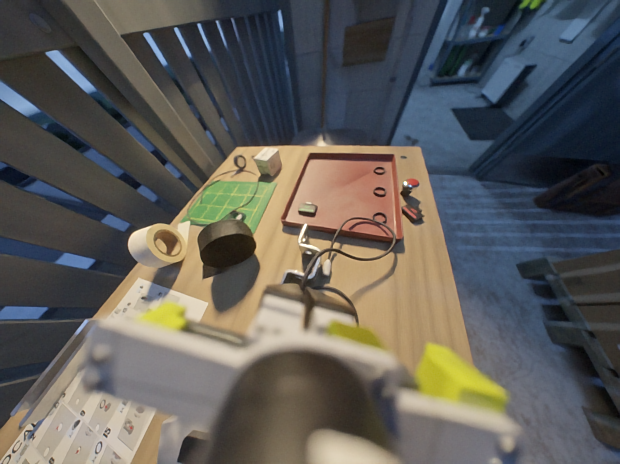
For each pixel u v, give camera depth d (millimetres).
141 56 347
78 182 296
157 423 173
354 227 276
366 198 309
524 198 1084
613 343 520
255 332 56
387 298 209
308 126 1322
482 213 1074
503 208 1068
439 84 2481
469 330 740
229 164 488
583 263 621
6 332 246
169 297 262
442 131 1710
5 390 252
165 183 453
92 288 340
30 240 256
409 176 330
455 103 2033
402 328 187
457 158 1427
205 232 211
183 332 64
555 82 805
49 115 254
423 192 300
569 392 579
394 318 195
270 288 82
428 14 691
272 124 1016
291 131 1317
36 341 277
